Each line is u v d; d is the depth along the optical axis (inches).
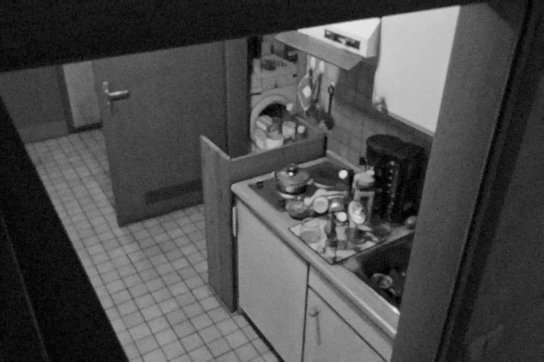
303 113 112.90
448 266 45.97
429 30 61.14
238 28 22.27
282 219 88.25
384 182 84.55
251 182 98.99
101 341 7.64
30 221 10.30
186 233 141.46
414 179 84.29
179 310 116.03
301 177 96.27
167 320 113.36
